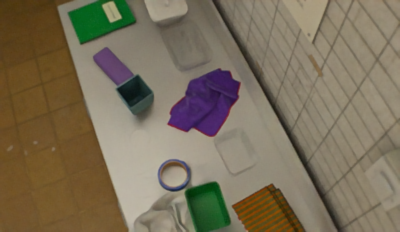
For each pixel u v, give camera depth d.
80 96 2.293
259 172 1.199
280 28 0.998
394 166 0.674
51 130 2.200
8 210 1.999
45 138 2.179
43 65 2.388
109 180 2.076
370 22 0.654
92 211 2.004
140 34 1.422
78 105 2.268
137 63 1.368
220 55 1.381
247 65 1.257
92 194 2.043
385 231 0.831
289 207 1.145
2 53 2.432
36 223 1.972
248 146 1.236
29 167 2.104
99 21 1.430
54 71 2.369
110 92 1.319
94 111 1.289
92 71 1.355
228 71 1.340
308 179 1.095
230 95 1.291
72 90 2.311
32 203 2.018
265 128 1.262
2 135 2.186
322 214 1.063
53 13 2.566
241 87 1.326
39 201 2.023
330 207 1.078
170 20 1.407
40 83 2.333
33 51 2.435
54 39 2.473
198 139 1.246
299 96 1.033
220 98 1.292
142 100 1.204
